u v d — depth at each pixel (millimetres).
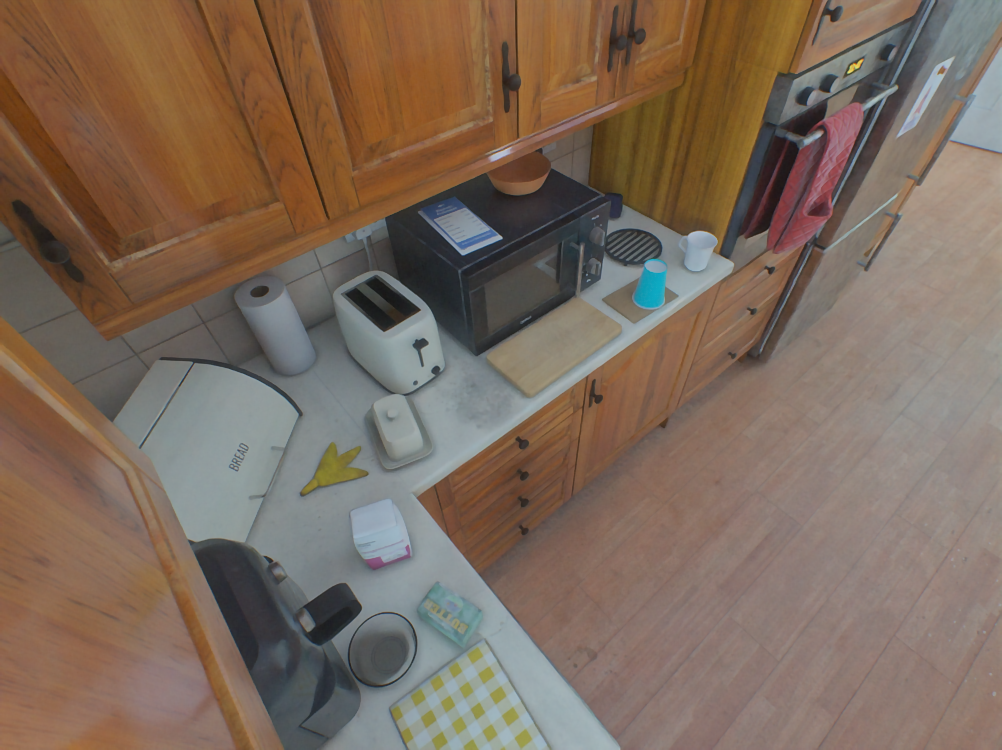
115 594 330
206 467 1000
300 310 1393
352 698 800
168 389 1069
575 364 1315
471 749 810
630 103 1314
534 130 1134
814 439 2232
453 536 1434
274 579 742
